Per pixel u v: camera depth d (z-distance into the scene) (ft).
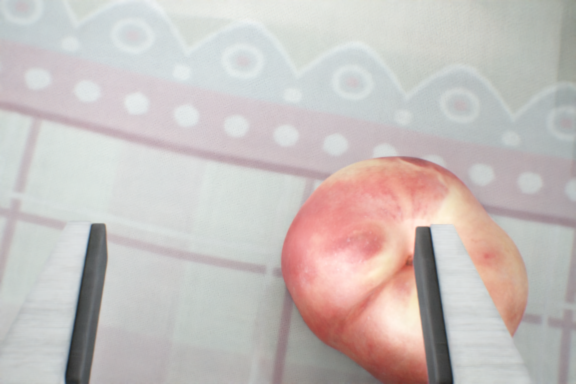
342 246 1.850
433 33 2.318
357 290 1.858
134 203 2.122
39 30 2.216
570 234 2.206
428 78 2.282
